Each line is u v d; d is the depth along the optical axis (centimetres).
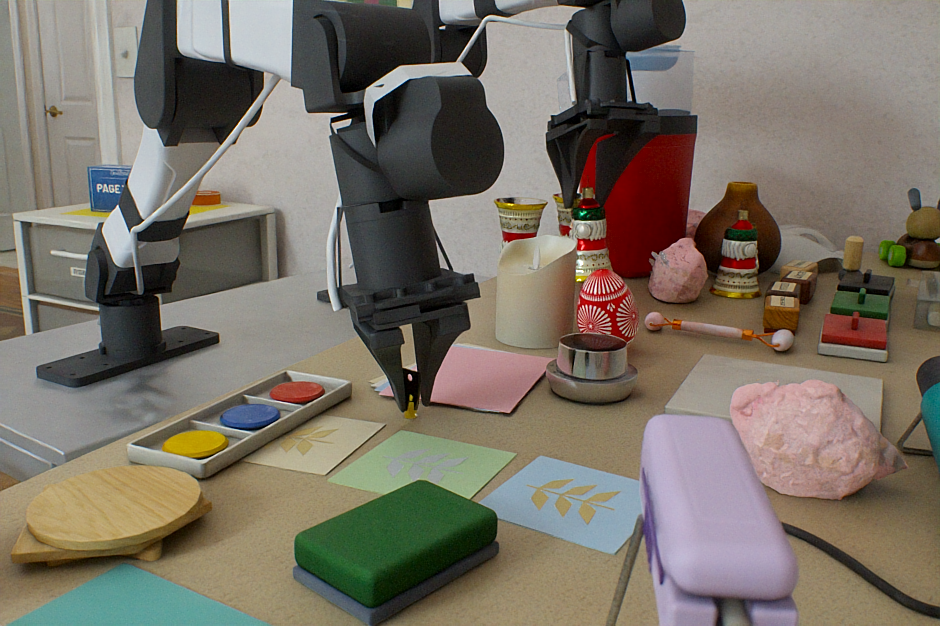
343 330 110.0
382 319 53.7
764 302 95.5
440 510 45.0
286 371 70.4
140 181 82.2
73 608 40.0
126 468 51.1
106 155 207.7
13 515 48.8
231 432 59.2
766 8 138.4
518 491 52.8
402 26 55.4
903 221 136.4
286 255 191.6
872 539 48.1
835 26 134.6
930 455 59.3
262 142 187.8
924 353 82.8
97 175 171.4
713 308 98.3
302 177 185.1
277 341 104.8
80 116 461.3
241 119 72.1
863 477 51.4
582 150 91.2
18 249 171.6
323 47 53.2
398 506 45.4
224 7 64.6
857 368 78.0
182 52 69.7
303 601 41.4
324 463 56.2
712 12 142.1
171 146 75.0
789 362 79.3
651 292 103.1
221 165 194.1
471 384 70.6
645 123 89.9
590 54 91.3
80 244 482.4
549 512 50.3
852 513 51.1
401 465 56.0
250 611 40.6
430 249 57.0
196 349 100.9
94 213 171.6
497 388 69.7
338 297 58.1
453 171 49.7
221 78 73.5
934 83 130.4
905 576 44.4
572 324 84.0
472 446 59.2
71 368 90.6
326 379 68.9
